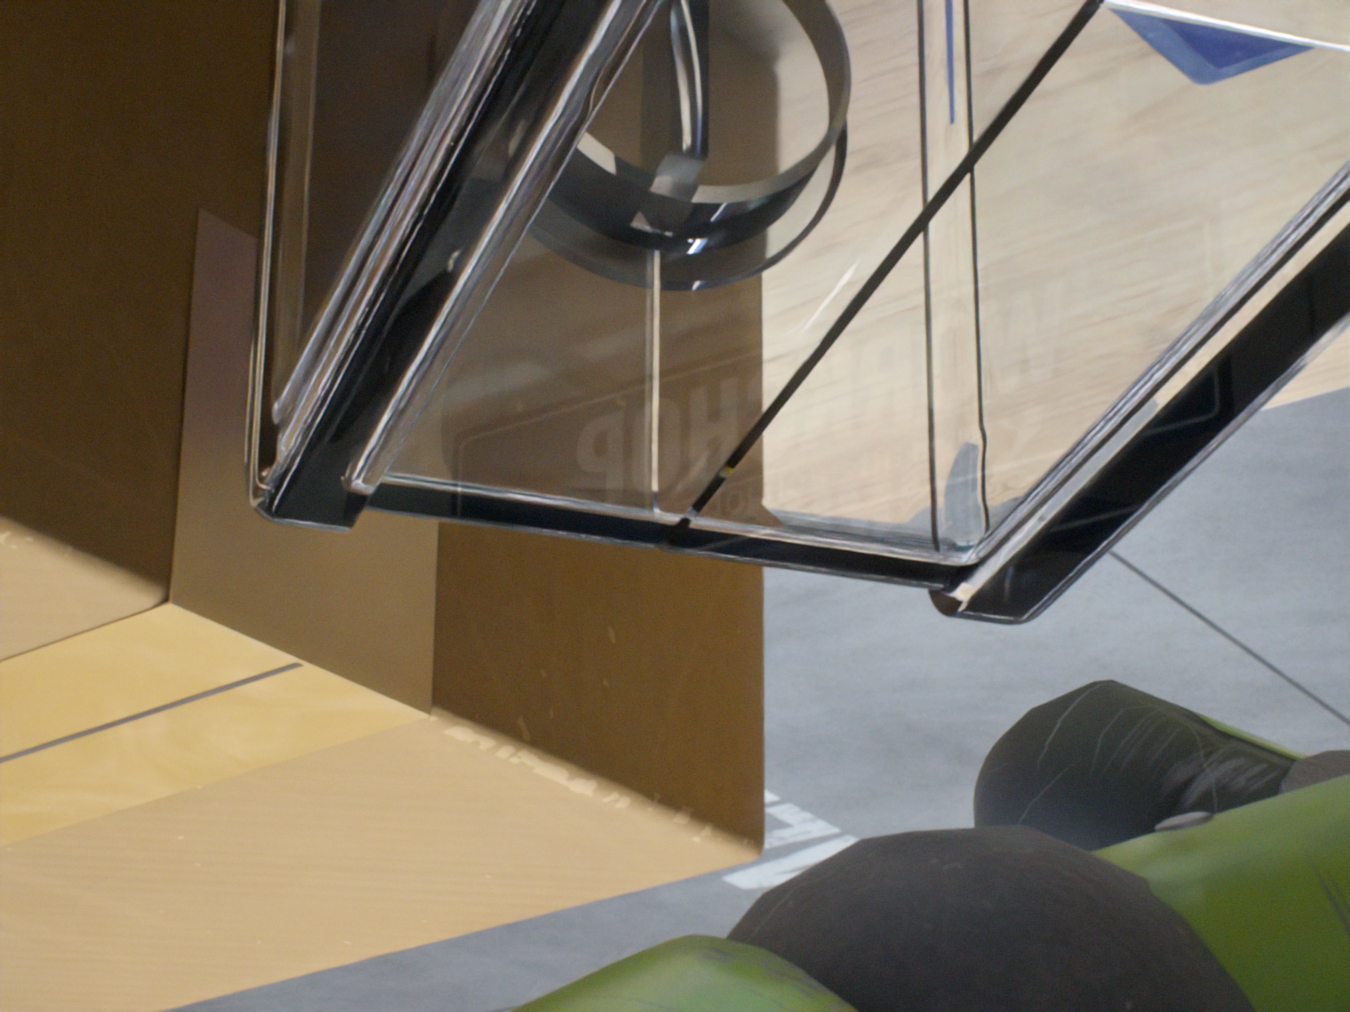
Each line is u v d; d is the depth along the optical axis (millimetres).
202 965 576
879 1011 114
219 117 473
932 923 116
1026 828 123
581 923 3798
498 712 487
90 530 434
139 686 466
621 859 528
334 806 508
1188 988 116
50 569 433
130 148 458
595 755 502
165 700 471
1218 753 181
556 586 505
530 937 3843
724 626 535
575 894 543
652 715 515
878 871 119
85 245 446
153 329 452
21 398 430
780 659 3125
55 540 429
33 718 477
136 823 515
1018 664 3131
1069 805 181
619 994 113
